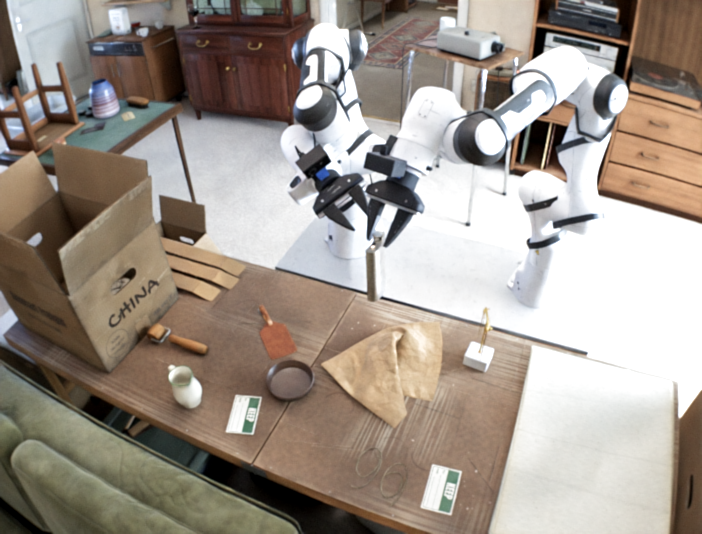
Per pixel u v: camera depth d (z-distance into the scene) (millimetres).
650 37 2651
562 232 1354
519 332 1415
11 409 1031
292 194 1137
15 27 3747
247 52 3415
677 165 2683
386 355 1182
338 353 1243
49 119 2479
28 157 1241
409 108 986
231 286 1425
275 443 1059
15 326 1312
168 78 4087
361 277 1598
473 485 976
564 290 1538
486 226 2854
